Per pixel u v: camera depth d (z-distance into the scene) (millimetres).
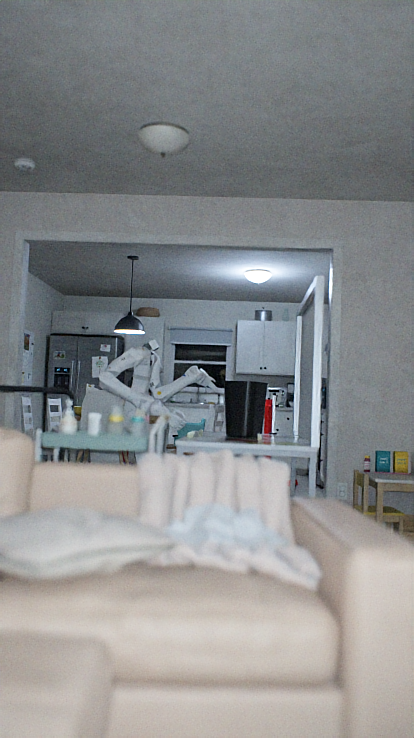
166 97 3047
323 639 1424
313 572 1686
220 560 1749
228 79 2855
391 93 2923
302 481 7641
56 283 8164
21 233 4516
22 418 5858
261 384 4260
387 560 1447
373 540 1554
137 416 2492
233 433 4165
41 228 4524
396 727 1412
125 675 1402
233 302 9010
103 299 9086
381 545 1498
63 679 1083
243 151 3661
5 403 4448
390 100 2989
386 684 1416
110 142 3609
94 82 2930
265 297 8595
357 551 1466
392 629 1426
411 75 2759
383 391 4361
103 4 2348
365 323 4393
